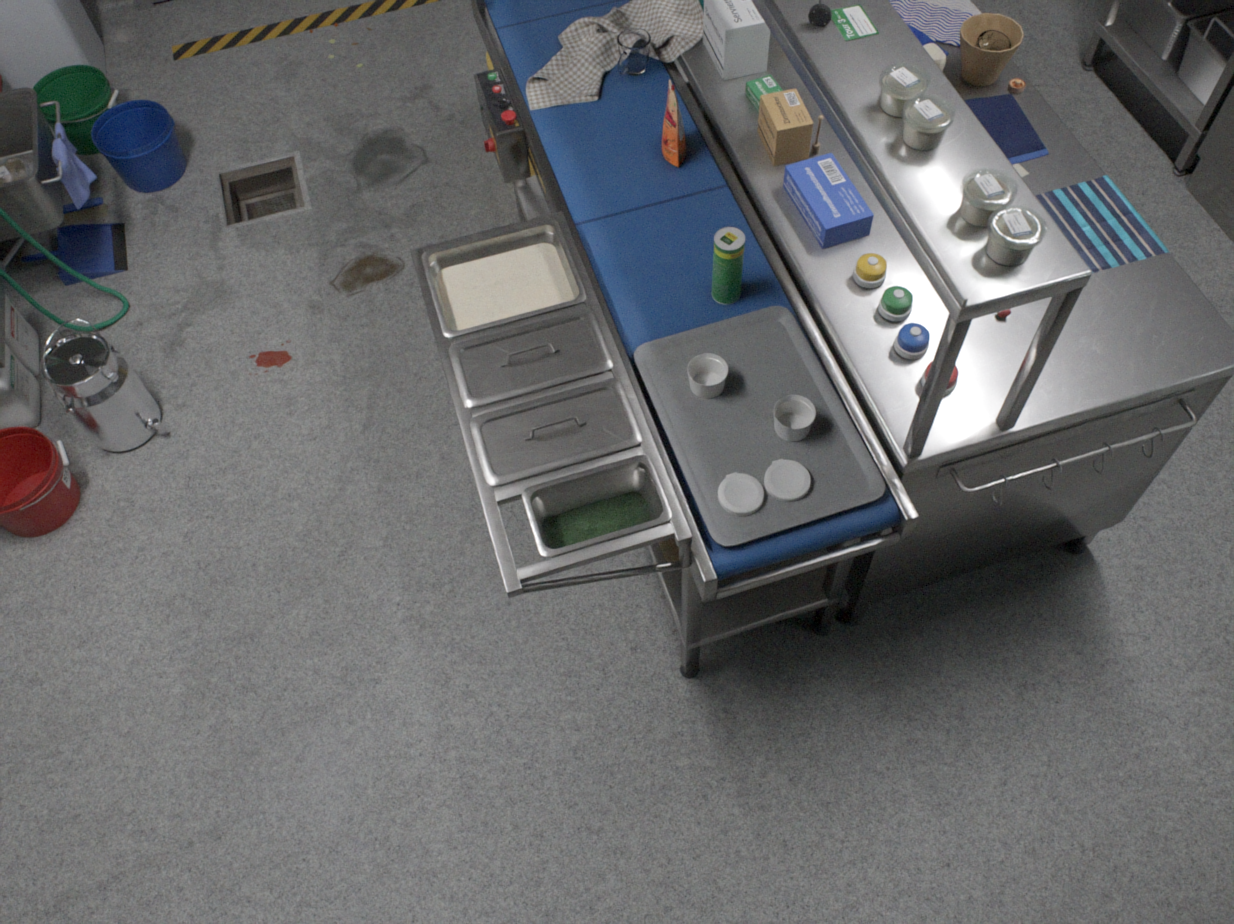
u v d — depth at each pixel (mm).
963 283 1733
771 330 2329
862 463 2132
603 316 2283
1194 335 2229
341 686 2837
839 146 2577
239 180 3951
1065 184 2478
